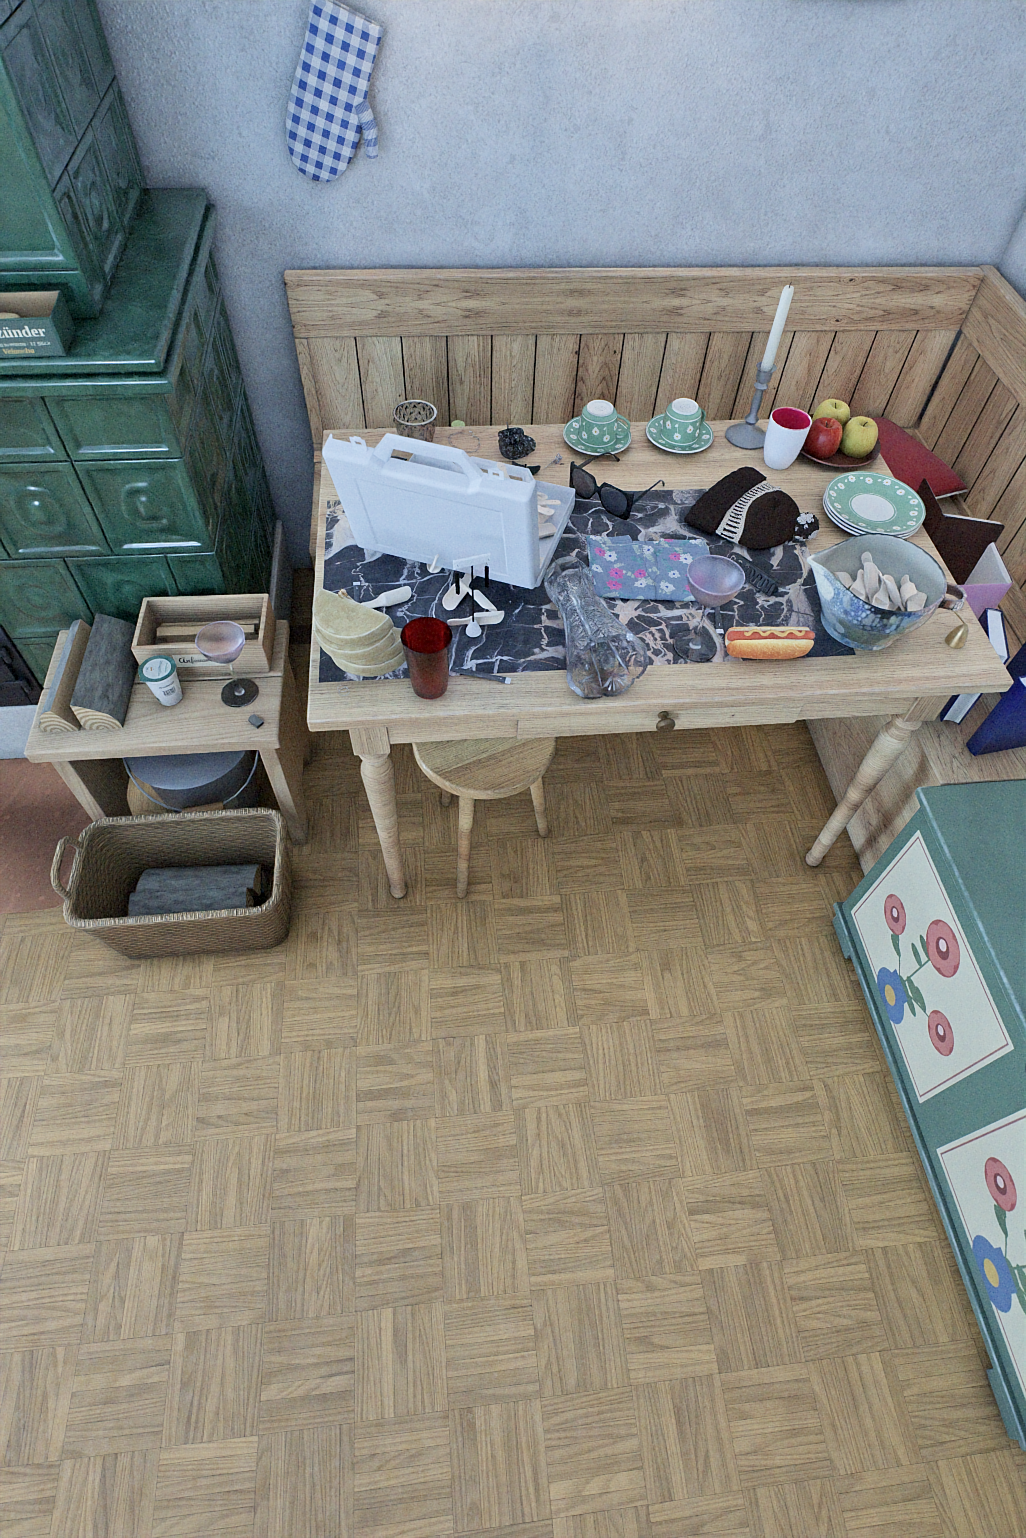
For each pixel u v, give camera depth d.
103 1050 1.751
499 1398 1.440
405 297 1.931
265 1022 1.799
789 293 1.565
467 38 1.612
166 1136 1.660
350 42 1.556
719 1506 1.369
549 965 1.901
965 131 1.830
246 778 1.964
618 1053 1.792
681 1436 1.420
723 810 2.165
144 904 1.811
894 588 1.401
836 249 2.007
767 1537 1.348
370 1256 1.555
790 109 1.763
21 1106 1.681
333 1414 1.418
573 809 2.148
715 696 1.385
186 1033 1.779
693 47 1.660
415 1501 1.357
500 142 1.758
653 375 2.162
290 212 1.823
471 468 1.250
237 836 1.884
